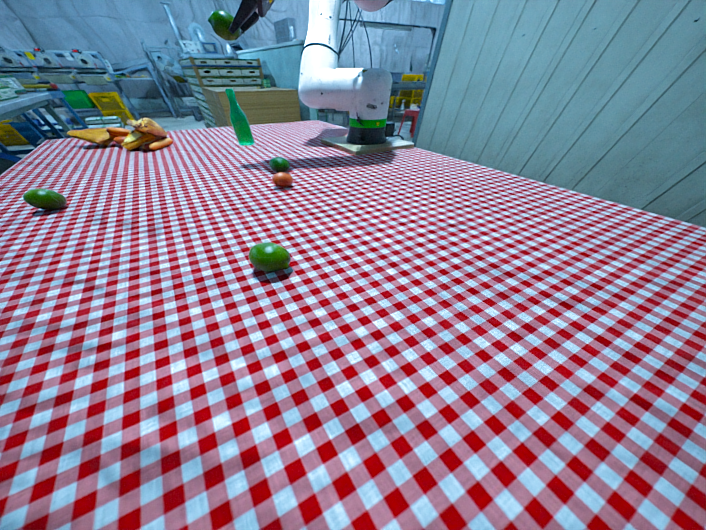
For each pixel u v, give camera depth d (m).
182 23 5.401
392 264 0.359
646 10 1.066
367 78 0.728
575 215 0.484
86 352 0.245
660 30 1.058
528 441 0.187
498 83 1.634
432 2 7.424
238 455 0.180
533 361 0.239
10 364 0.234
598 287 0.322
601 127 1.343
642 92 1.177
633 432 0.192
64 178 0.637
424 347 0.251
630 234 0.428
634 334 0.264
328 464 0.176
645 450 0.183
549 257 0.374
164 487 0.166
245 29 0.537
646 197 1.325
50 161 0.755
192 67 3.137
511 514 0.156
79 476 0.170
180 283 0.324
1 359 0.238
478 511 0.157
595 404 0.208
